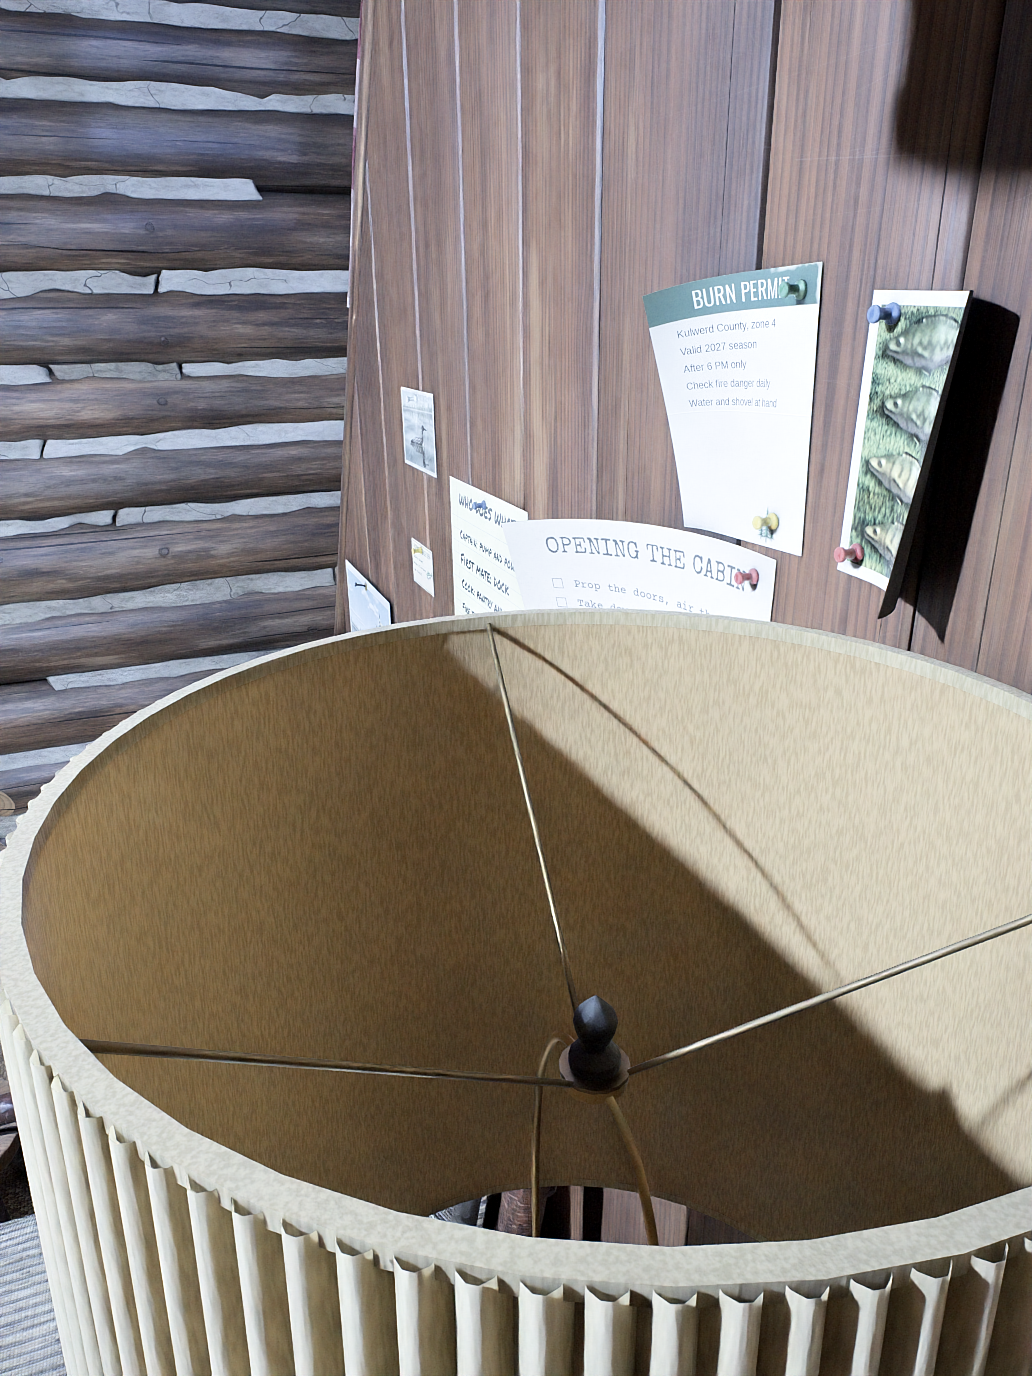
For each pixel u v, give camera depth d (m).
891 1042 0.456
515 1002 0.552
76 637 2.559
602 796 0.497
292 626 2.767
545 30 0.672
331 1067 0.251
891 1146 0.474
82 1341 0.223
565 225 0.688
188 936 0.390
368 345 1.259
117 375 2.409
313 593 2.770
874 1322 0.144
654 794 0.491
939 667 0.380
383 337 1.186
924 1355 0.149
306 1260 0.154
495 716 0.474
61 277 2.297
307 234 2.435
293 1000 0.468
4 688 2.592
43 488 2.409
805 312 0.466
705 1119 0.567
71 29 2.127
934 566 0.415
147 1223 0.176
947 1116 0.432
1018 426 0.366
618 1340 0.144
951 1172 0.436
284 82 2.315
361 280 1.241
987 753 0.370
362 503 1.433
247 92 2.306
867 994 0.461
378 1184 0.563
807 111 0.446
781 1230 0.563
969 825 0.386
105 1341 0.203
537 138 0.709
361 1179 0.552
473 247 0.863
